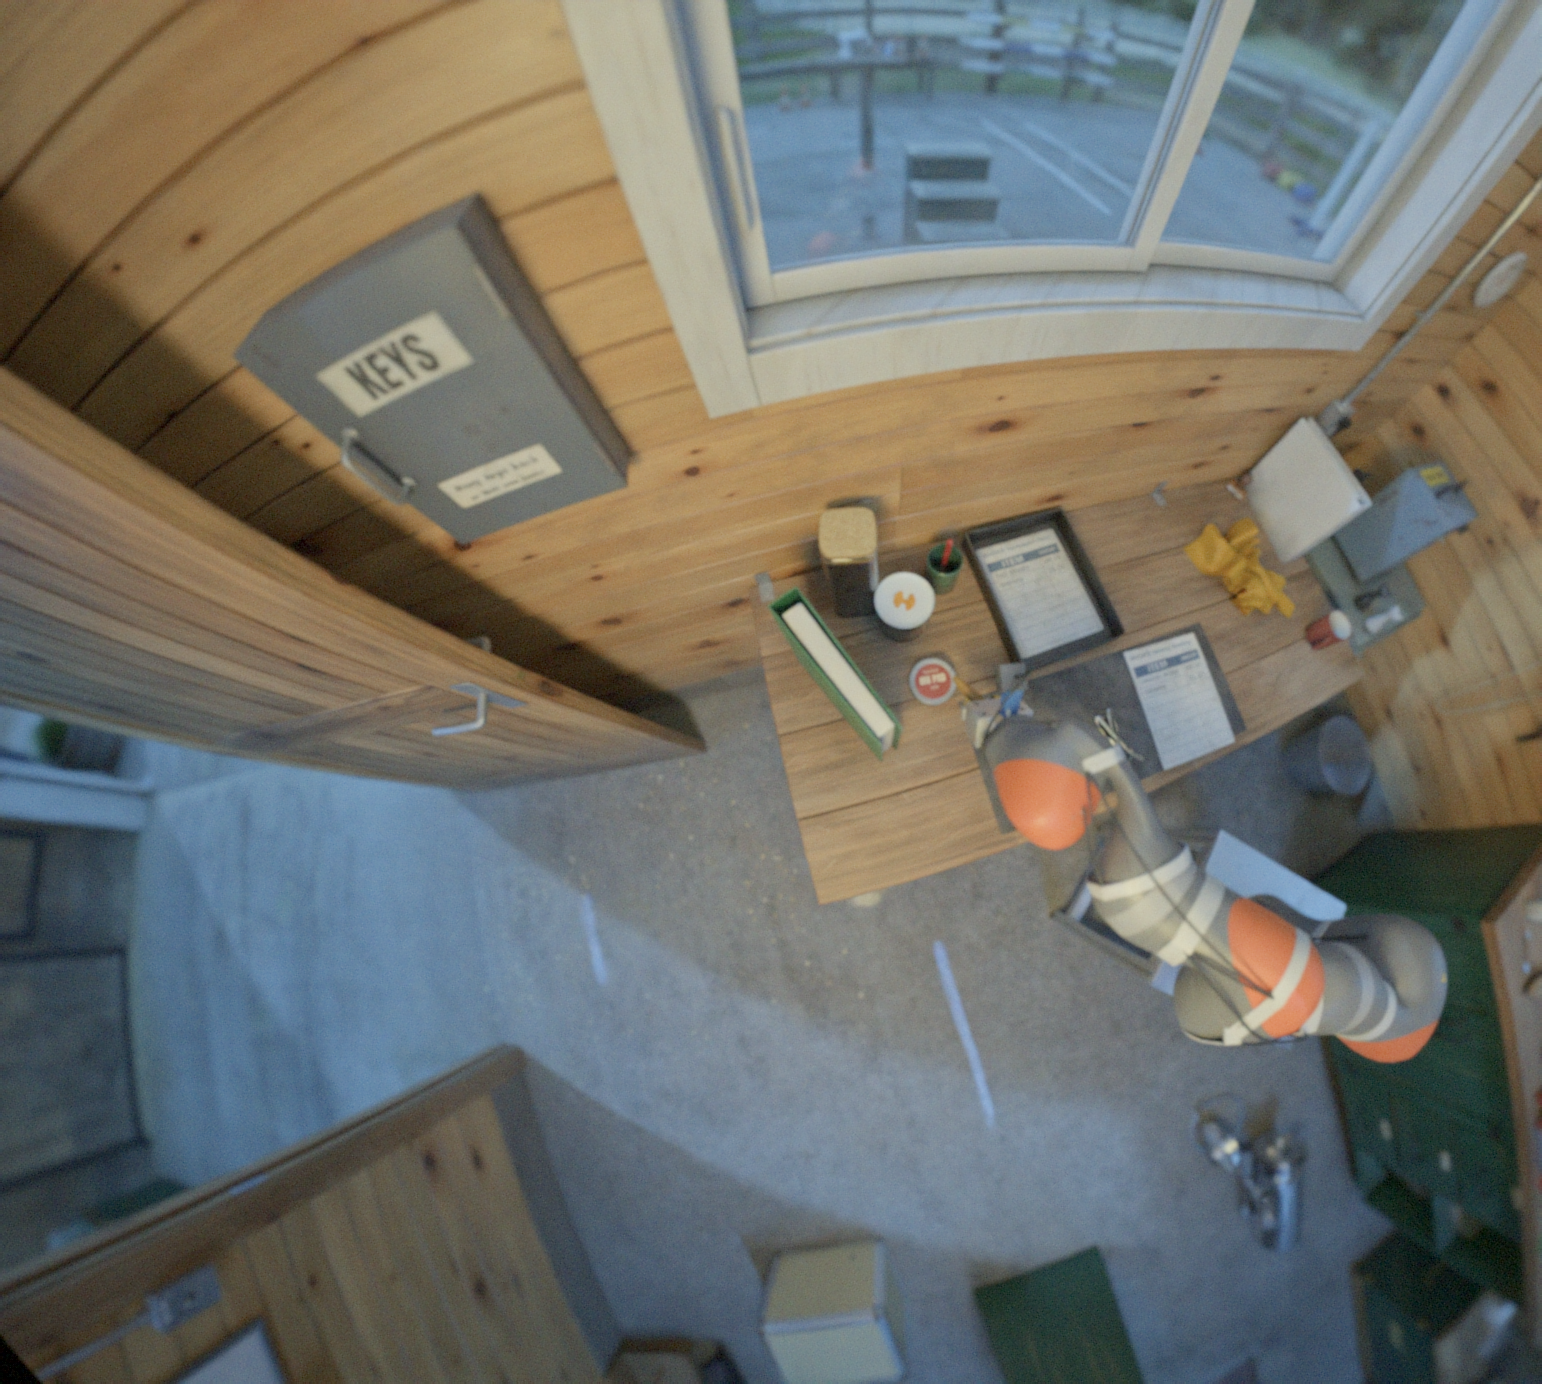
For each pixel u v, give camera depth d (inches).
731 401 22.16
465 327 11.91
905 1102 45.91
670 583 37.02
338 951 46.29
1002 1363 21.37
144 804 47.28
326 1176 14.35
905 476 33.34
